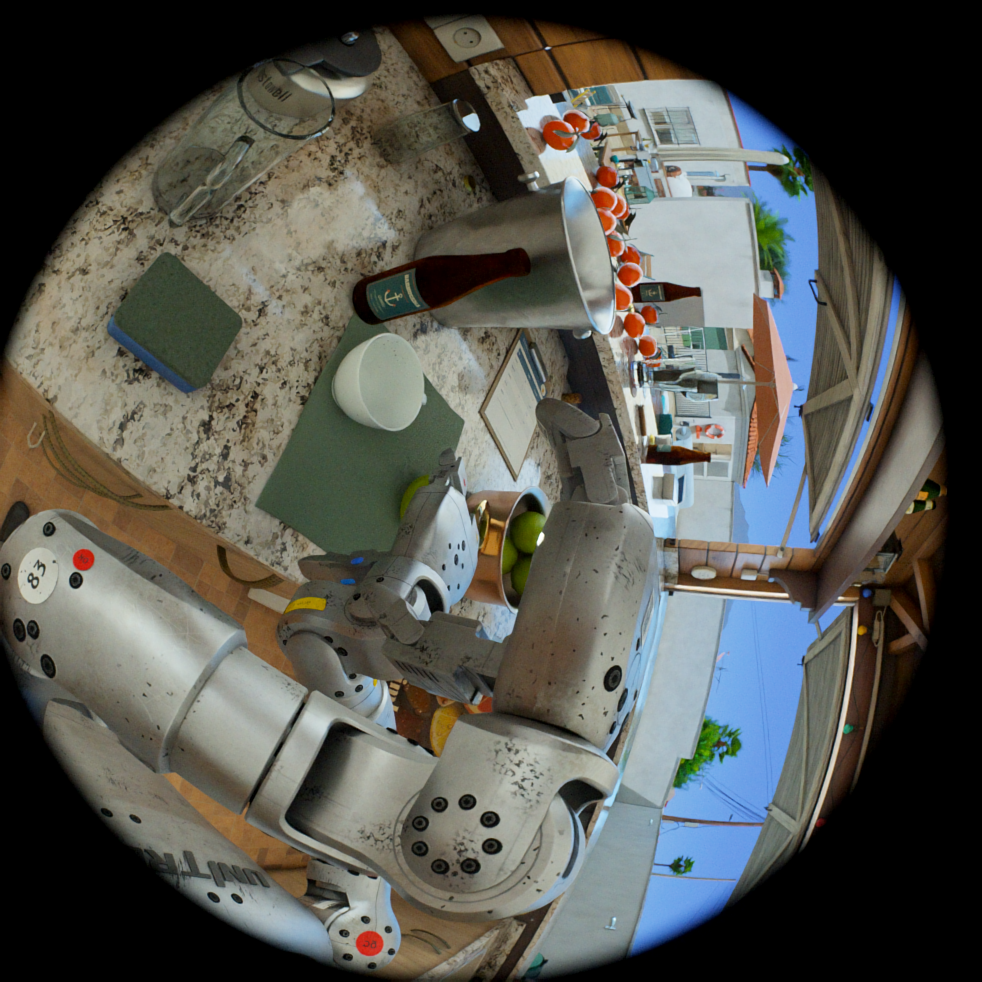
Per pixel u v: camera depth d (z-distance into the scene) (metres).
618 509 0.141
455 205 0.551
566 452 0.185
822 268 0.903
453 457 0.399
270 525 0.358
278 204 0.312
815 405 1.261
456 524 0.327
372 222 0.420
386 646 0.170
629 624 0.125
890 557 0.854
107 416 0.221
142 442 0.249
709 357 13.130
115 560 0.109
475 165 0.588
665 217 4.383
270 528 0.358
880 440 0.713
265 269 0.319
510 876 0.080
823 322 1.041
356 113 0.357
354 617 0.250
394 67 0.382
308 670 0.254
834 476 1.017
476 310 0.487
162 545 1.029
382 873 0.089
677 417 12.787
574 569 0.132
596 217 0.479
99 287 0.192
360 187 0.394
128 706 0.087
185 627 0.110
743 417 11.418
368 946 0.168
